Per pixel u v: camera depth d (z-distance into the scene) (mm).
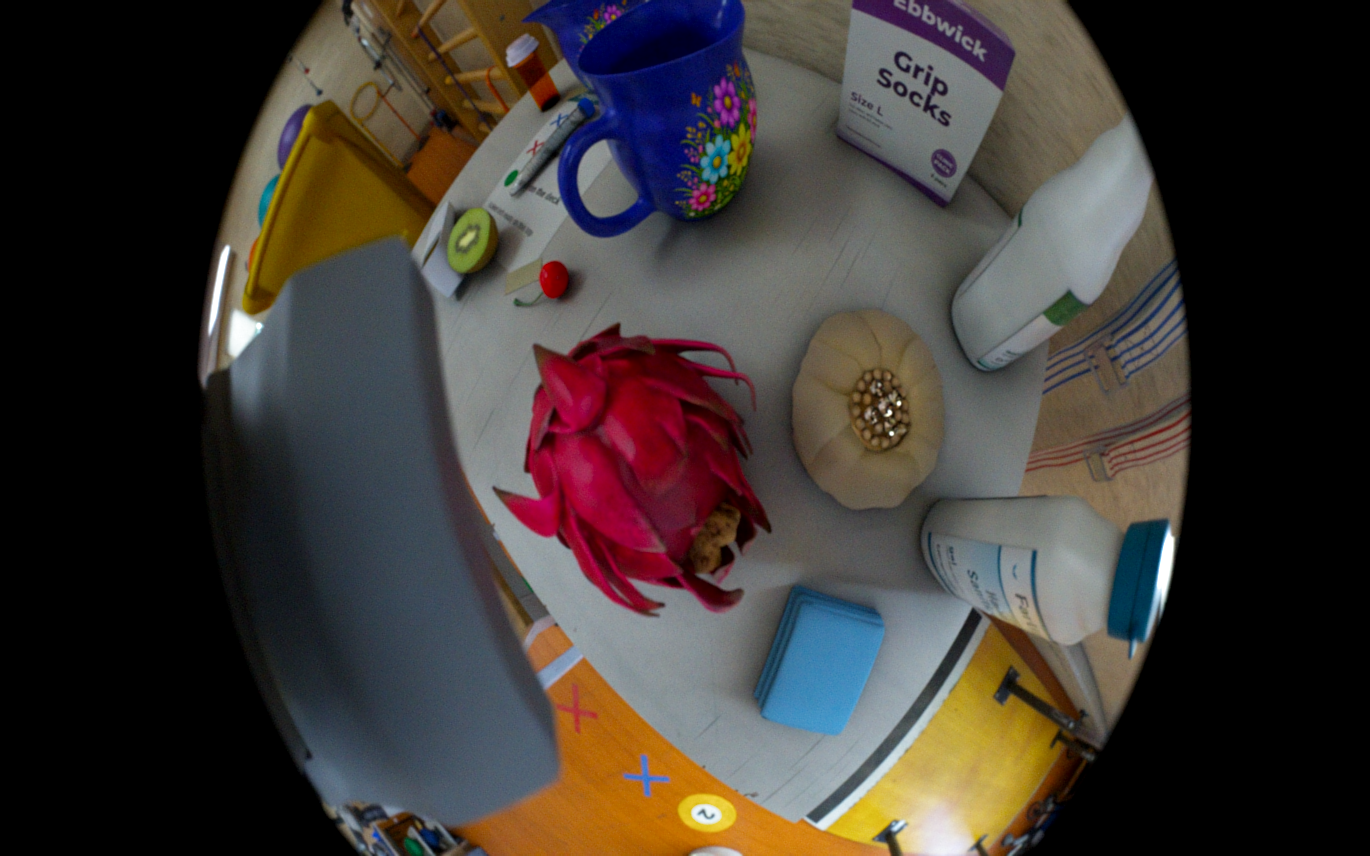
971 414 160
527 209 261
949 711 596
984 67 72
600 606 183
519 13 310
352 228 750
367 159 698
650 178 162
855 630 139
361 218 776
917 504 159
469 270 233
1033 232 76
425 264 220
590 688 890
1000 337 124
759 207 213
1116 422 118
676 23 134
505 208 271
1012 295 104
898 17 92
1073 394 196
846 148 212
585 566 107
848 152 211
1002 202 181
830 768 133
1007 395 154
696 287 210
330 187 516
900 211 193
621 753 820
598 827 739
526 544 200
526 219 258
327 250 651
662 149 142
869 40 121
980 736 506
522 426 217
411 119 1931
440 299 270
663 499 109
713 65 108
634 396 111
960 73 90
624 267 224
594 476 103
